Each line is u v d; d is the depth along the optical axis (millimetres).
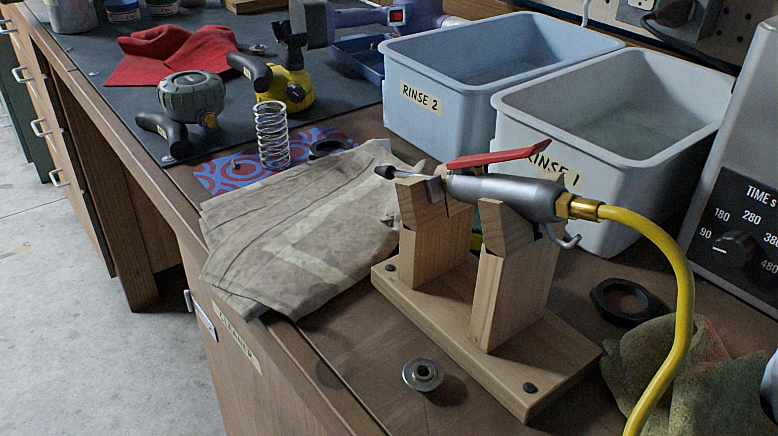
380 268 462
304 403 457
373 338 425
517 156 334
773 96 381
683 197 551
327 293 450
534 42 782
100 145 1379
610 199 469
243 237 496
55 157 1749
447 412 374
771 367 389
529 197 334
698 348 365
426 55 696
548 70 596
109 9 1003
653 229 285
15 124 2071
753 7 608
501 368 381
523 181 343
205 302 635
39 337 1578
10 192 2167
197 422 1375
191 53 842
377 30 1012
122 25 1010
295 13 826
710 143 522
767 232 414
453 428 364
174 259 1684
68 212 2070
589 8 768
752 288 438
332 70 851
